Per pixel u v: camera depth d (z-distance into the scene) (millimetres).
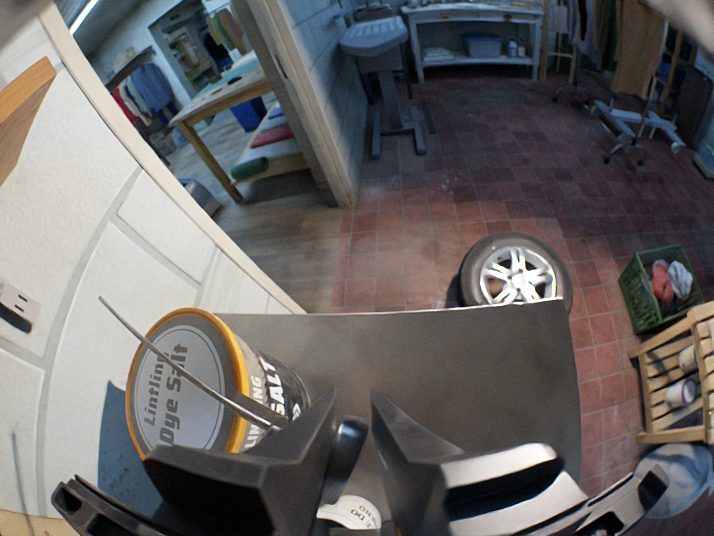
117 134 258
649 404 583
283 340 400
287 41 839
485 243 1188
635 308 906
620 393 751
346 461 88
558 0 1590
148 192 332
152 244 343
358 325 386
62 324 181
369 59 1431
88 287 227
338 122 1413
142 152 311
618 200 1246
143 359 236
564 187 1412
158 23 2970
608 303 987
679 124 1248
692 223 937
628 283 982
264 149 1991
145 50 2148
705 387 284
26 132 80
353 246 1560
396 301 1318
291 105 1147
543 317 319
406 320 372
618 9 570
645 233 1073
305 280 1515
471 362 318
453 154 1789
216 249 499
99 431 190
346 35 1276
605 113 1541
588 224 1235
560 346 290
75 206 207
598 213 1248
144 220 327
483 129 1883
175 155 3414
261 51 892
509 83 2267
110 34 1781
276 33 794
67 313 191
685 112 1067
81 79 169
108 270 261
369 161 1947
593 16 854
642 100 1643
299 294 1476
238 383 198
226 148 2827
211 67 4190
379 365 348
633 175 1298
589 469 632
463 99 2201
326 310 1384
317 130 1229
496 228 1390
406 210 1608
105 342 242
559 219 1308
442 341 344
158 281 352
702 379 317
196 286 437
